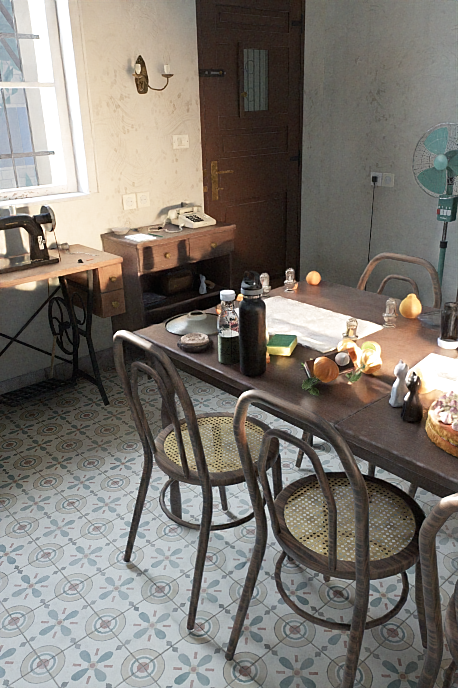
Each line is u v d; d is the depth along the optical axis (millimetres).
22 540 2139
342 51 3939
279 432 1256
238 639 1628
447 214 3395
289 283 2279
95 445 2728
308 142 4183
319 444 2686
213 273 3652
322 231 4488
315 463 1203
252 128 3827
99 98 3066
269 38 3706
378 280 4224
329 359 1482
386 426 1339
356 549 1240
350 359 1541
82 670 1638
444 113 3536
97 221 3250
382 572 1340
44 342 3235
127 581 1941
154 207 3472
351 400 1460
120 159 3241
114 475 2502
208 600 1858
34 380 3244
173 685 1589
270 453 1793
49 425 2911
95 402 3126
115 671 1633
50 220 2764
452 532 2120
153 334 1917
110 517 2246
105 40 3004
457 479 1147
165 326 1981
